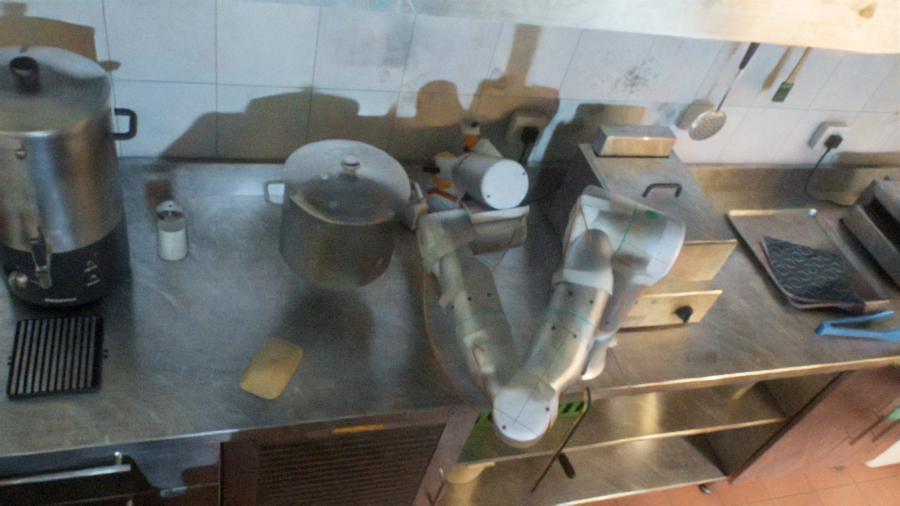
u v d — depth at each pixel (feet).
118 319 4.635
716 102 6.308
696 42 5.744
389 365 4.860
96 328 4.539
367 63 5.123
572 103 5.894
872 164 7.590
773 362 5.702
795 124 6.795
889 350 6.113
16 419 4.042
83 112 3.742
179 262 5.063
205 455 4.597
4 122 3.558
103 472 4.175
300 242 4.466
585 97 5.881
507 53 5.363
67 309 4.601
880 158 7.546
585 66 5.641
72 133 3.720
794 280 6.446
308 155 4.510
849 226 7.147
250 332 4.793
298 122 5.351
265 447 4.759
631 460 7.719
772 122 6.692
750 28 2.761
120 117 4.948
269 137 5.386
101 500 4.689
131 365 4.431
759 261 6.537
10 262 4.253
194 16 4.549
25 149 3.641
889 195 6.729
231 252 5.232
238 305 4.922
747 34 2.780
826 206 7.448
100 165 4.022
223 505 5.179
